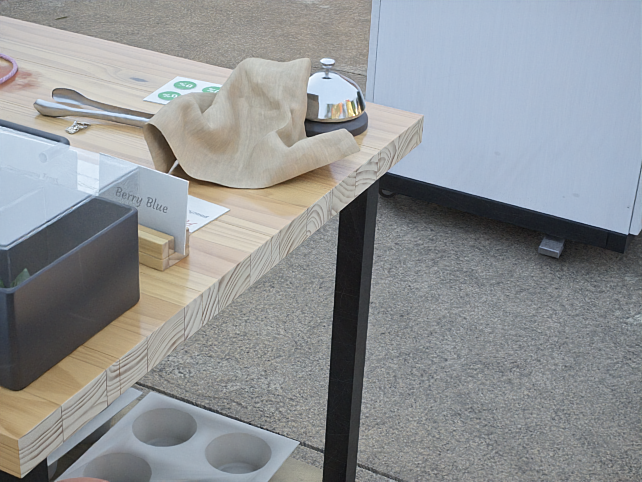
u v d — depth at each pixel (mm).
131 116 1153
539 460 1958
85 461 1363
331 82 1156
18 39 1362
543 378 2167
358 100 1162
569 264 2547
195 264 930
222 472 1359
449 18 2438
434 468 1928
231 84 1113
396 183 2648
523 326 2319
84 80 1260
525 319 2342
